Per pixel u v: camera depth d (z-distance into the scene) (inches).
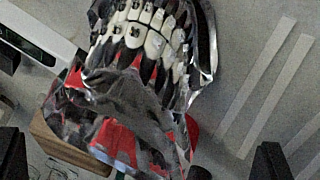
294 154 10.71
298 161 10.90
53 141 13.86
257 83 8.99
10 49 12.20
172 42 7.05
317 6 6.76
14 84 15.11
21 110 17.09
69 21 10.21
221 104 10.28
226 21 7.88
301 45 7.52
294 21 7.14
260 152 5.19
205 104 10.60
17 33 10.59
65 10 9.90
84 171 20.51
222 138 11.67
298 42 7.49
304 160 10.73
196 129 11.56
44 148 14.96
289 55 7.84
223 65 8.99
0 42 12.16
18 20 10.56
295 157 10.81
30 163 23.82
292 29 7.36
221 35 8.25
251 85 9.07
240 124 10.65
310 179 11.39
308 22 7.09
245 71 8.84
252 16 7.50
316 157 10.30
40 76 13.59
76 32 10.48
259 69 8.53
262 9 7.27
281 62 8.15
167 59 6.73
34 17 10.77
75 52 10.88
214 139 11.84
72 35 10.68
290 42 7.63
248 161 12.12
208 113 10.90
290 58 7.90
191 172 13.85
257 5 7.25
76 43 10.92
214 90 9.91
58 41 10.80
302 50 7.61
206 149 12.68
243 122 10.51
